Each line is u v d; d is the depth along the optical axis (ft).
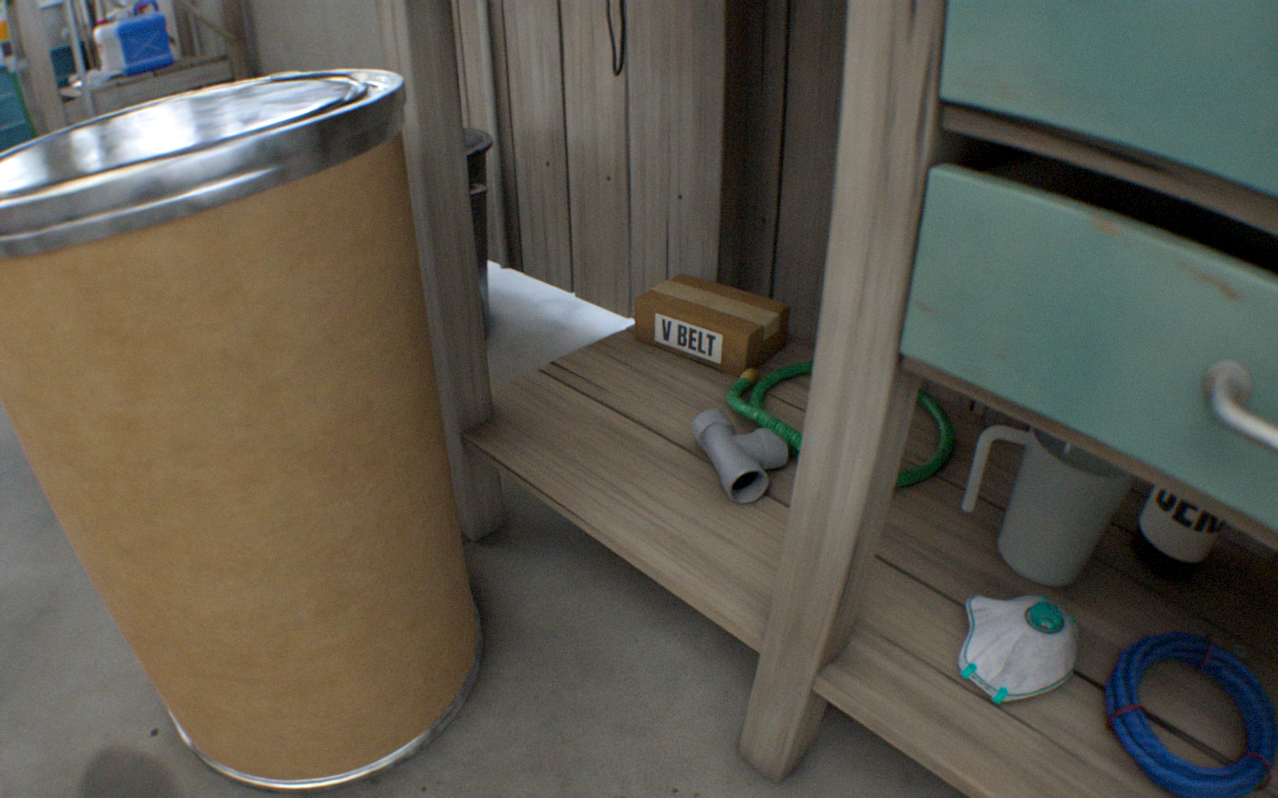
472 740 2.695
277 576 1.967
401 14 2.248
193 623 2.003
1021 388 1.232
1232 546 2.267
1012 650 1.934
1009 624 1.982
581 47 4.266
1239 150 0.765
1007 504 2.609
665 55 3.831
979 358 1.279
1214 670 1.802
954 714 1.912
